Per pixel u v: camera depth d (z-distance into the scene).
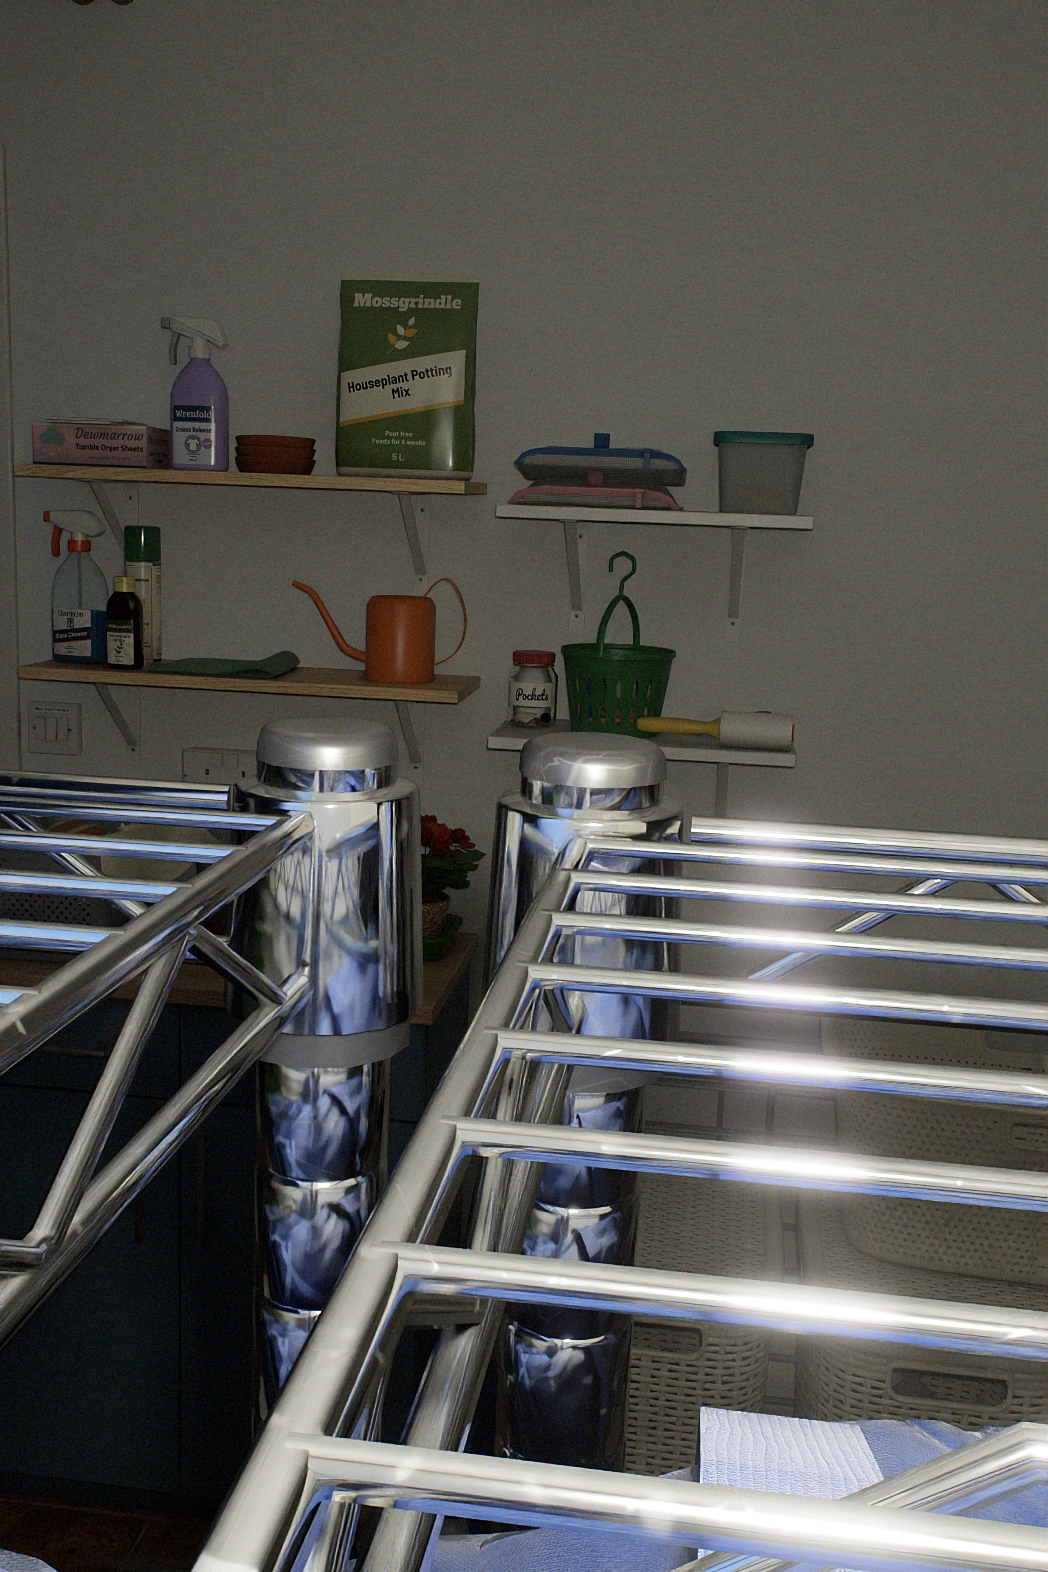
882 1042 2.245
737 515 2.075
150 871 2.283
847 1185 0.126
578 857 0.232
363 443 2.230
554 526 2.331
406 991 0.272
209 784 0.277
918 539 2.258
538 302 2.275
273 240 2.315
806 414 2.249
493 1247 0.162
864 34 2.147
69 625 2.338
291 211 2.303
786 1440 0.226
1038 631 2.257
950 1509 0.105
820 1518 0.082
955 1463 0.106
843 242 2.200
